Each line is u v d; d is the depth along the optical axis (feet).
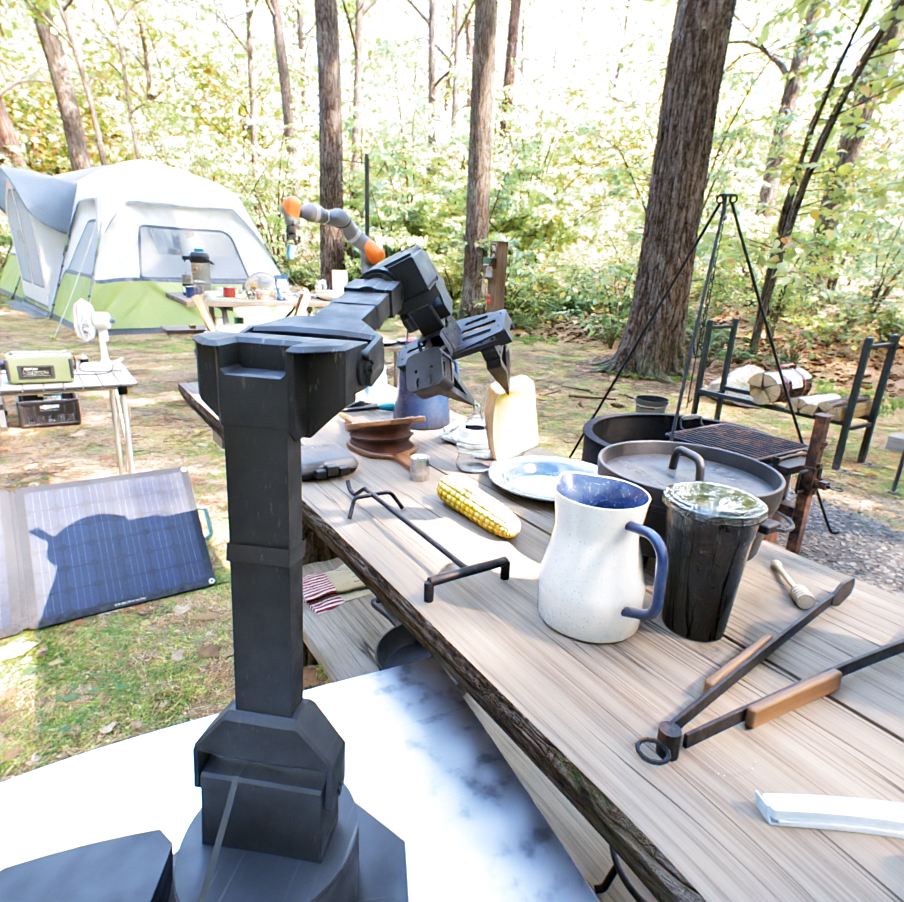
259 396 1.216
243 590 1.343
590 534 2.099
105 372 8.524
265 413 1.224
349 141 143.747
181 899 1.419
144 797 1.955
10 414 13.492
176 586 7.026
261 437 1.240
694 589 2.164
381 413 5.088
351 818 1.587
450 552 2.549
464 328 2.471
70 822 1.898
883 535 9.438
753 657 2.057
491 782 2.036
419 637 2.375
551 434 13.867
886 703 2.006
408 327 2.337
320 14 40.866
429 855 1.795
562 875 1.765
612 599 2.121
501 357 2.451
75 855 1.621
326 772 1.416
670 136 18.954
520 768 3.517
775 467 7.453
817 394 13.229
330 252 45.069
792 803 1.569
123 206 25.750
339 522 3.036
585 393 18.216
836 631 2.353
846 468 12.423
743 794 1.628
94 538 6.990
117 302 24.873
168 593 6.954
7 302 32.437
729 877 1.431
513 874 1.758
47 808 1.944
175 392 16.039
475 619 2.289
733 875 1.436
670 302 20.128
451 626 2.240
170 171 28.670
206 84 111.441
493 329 2.356
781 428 15.216
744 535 2.070
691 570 2.148
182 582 7.074
